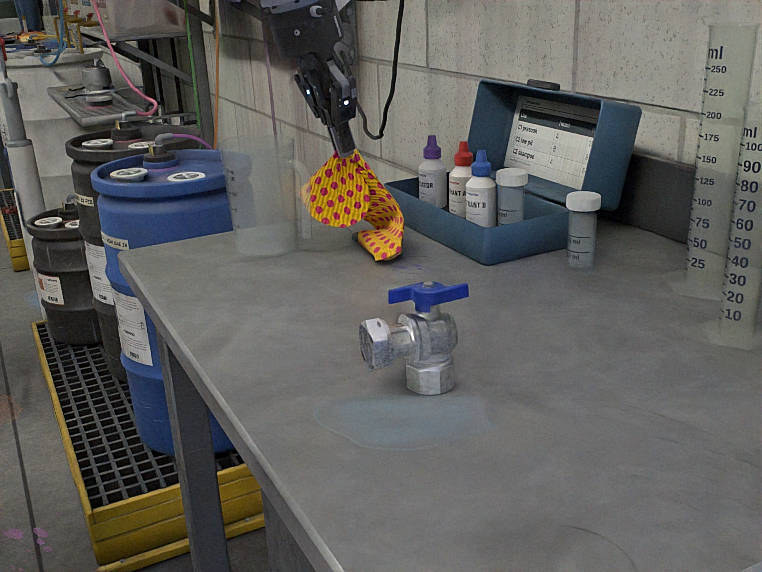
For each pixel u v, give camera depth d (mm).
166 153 1907
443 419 614
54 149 3588
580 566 460
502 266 915
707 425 591
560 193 1042
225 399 657
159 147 1896
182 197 1684
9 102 2509
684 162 999
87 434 2047
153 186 1657
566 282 861
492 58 1309
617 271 885
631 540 479
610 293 828
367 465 562
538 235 933
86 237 2134
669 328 746
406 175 1652
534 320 775
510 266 913
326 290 870
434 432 598
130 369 1864
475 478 543
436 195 1086
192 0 2691
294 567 630
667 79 996
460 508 514
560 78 1172
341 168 951
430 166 1075
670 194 959
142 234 1702
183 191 1671
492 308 806
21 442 2295
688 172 928
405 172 1653
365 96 1745
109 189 1690
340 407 638
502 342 733
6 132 3646
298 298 852
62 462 2191
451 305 817
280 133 2264
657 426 592
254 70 2351
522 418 611
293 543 617
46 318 2762
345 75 1812
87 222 2114
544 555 470
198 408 1066
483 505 515
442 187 1086
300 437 599
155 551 1790
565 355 704
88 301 2466
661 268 888
